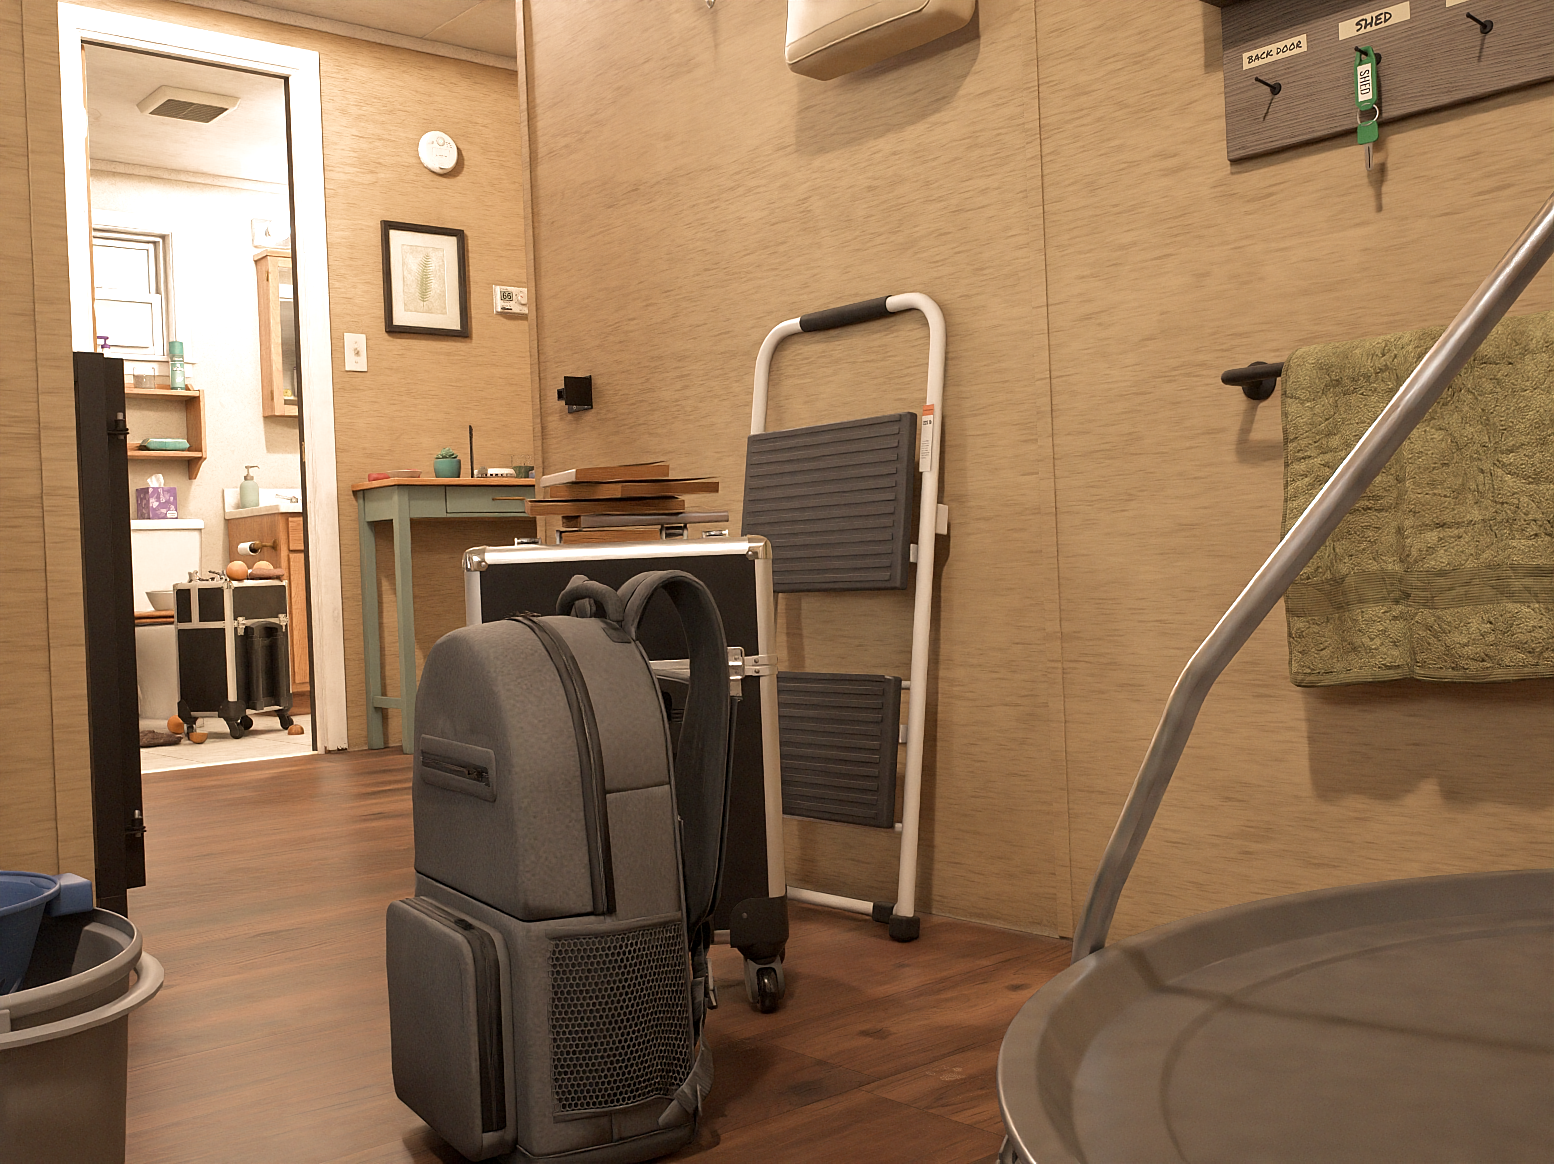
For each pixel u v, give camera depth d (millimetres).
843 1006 1733
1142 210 1868
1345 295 1673
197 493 6286
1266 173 1740
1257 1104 261
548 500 1806
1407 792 1638
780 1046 1597
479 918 1317
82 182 4204
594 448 2772
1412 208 1613
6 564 1244
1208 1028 303
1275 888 1761
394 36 4805
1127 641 1905
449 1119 1283
